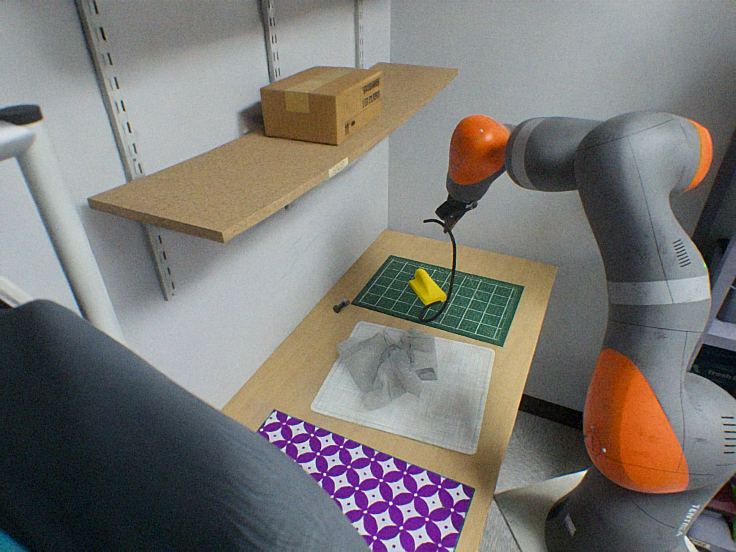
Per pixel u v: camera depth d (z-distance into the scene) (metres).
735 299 1.151
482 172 1.067
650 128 0.682
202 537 0.318
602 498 0.845
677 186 0.715
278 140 0.942
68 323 0.307
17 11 0.579
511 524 1.012
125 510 0.368
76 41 0.651
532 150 0.871
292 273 1.311
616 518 0.821
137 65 0.742
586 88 1.356
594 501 0.853
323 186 1.355
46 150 0.352
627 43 1.263
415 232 1.842
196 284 0.977
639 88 1.302
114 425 0.310
